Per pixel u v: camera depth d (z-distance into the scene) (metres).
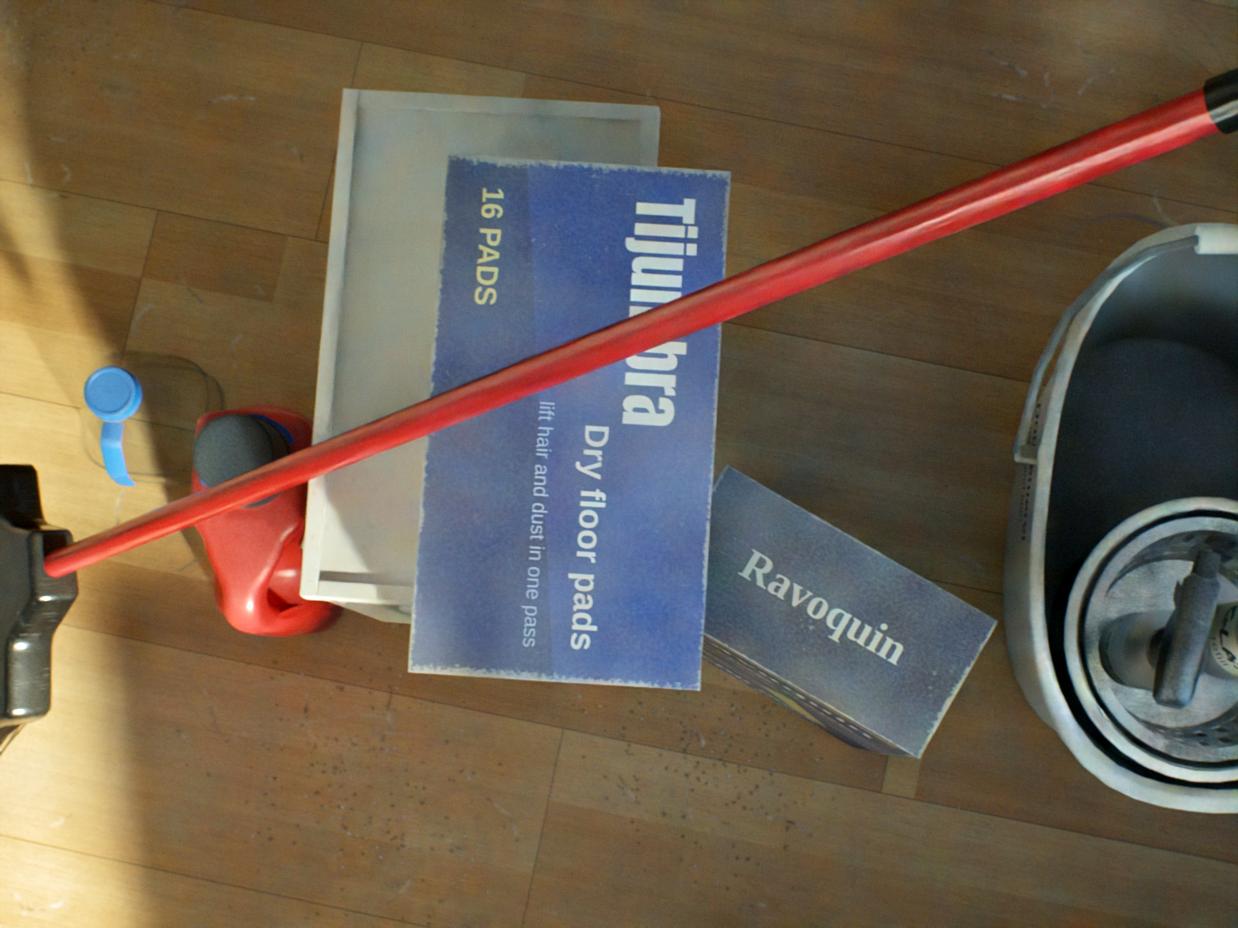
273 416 1.590
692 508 1.313
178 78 1.842
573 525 1.311
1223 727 1.570
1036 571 1.520
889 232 0.998
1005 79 1.842
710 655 1.638
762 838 1.755
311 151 1.833
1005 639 1.777
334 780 1.761
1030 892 1.749
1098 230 1.824
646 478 1.315
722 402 1.804
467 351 1.326
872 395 1.805
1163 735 1.547
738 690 1.771
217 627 1.778
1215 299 1.672
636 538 1.310
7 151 1.833
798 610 1.370
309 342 1.811
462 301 1.330
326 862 1.752
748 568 1.374
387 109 1.415
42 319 1.813
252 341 1.811
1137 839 1.754
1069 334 1.545
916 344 1.810
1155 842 1.754
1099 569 1.775
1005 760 1.763
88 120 1.837
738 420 1.802
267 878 1.750
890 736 1.359
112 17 1.850
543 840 1.754
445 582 1.306
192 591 1.782
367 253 1.402
